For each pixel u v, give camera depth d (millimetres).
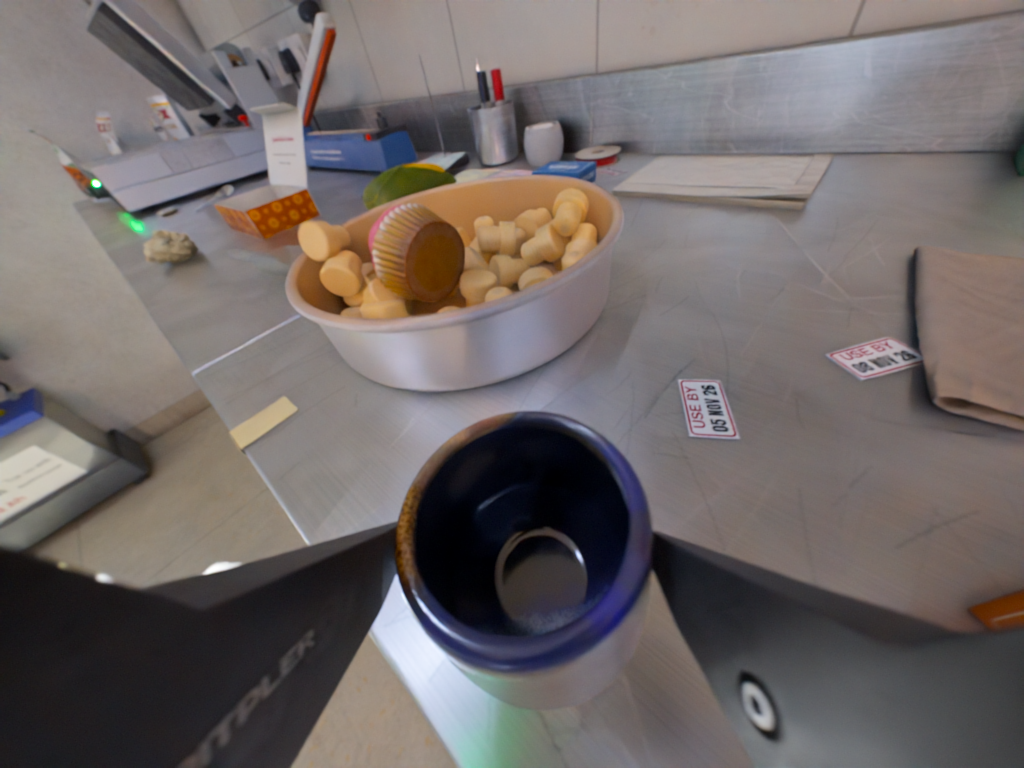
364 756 734
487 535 136
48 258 1181
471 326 179
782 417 170
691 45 440
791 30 383
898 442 152
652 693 108
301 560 60
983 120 335
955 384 157
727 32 414
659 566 89
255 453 208
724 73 426
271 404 238
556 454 119
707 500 147
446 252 238
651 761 98
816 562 126
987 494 133
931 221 273
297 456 201
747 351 205
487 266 297
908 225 275
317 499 178
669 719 104
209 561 1105
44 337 1236
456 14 604
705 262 283
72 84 1098
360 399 228
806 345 201
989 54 314
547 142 554
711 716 103
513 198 338
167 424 1588
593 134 566
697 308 242
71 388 1328
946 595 114
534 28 540
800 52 379
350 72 856
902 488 139
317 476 188
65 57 1074
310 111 811
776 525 136
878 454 150
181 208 798
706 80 440
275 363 275
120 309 1347
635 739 102
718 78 432
